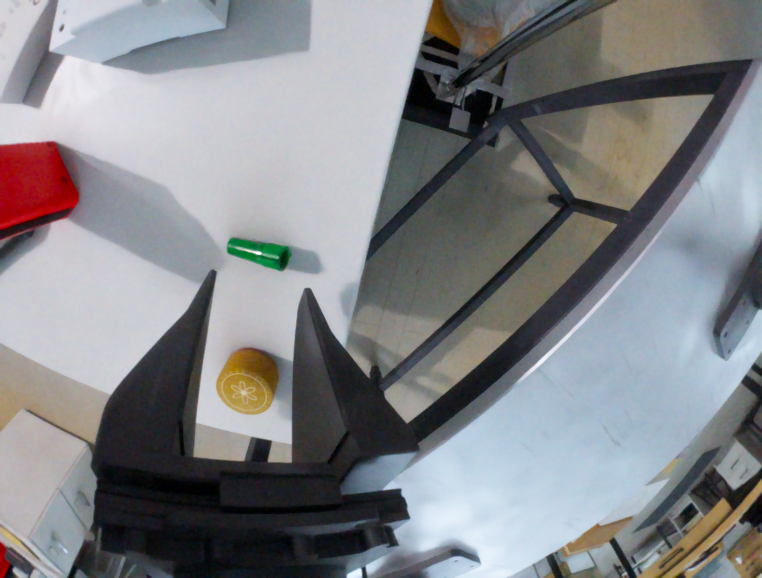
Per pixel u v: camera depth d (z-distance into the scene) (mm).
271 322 186
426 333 1107
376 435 89
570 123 892
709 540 625
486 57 520
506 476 237
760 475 558
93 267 161
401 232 977
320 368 108
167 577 60
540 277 1076
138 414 60
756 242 188
